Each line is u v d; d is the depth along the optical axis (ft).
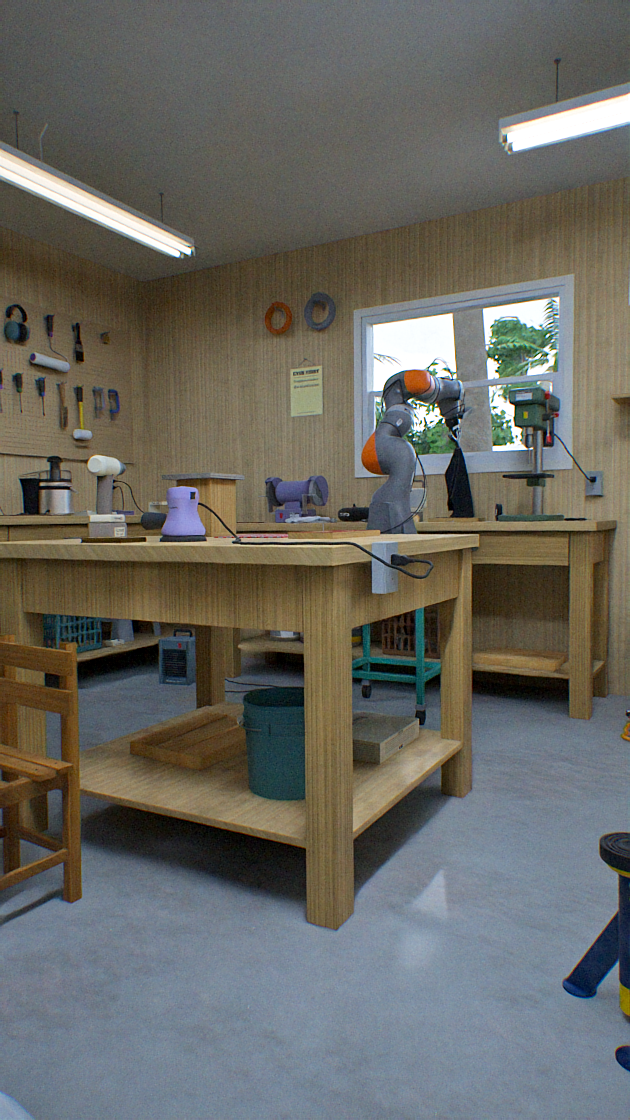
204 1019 4.427
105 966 4.958
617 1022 4.382
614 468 12.014
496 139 10.525
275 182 11.753
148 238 11.992
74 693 5.730
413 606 6.631
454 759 7.794
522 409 11.281
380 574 5.585
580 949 5.097
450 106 9.670
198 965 4.950
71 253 14.792
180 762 7.061
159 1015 4.469
